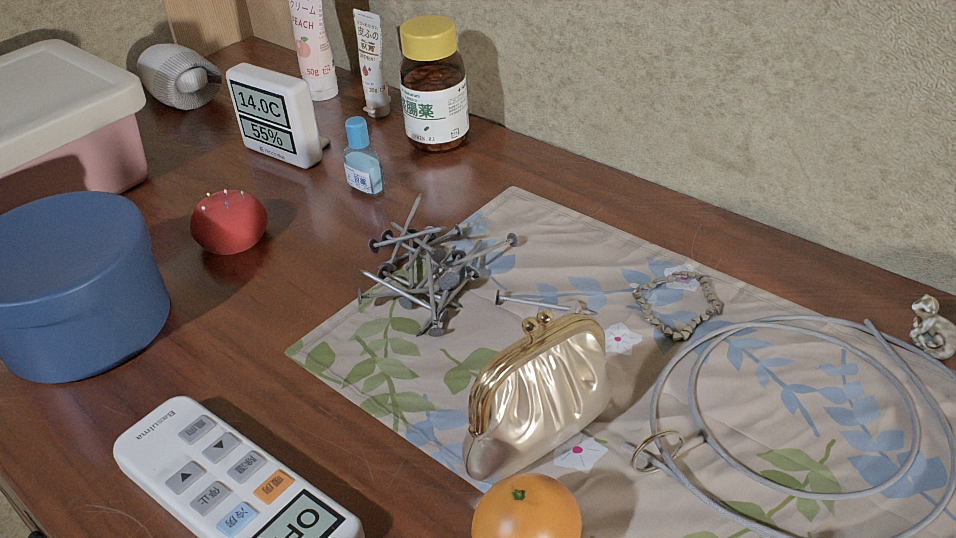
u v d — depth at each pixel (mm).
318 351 497
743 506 394
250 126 672
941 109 460
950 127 461
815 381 454
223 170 674
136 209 508
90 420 464
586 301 517
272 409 463
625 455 422
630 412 445
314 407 462
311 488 398
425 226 594
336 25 803
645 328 495
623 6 568
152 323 510
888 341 475
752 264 538
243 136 688
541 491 350
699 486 404
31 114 583
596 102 631
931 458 408
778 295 513
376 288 541
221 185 656
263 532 378
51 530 407
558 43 625
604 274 538
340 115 737
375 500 411
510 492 351
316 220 608
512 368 375
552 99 660
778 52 509
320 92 756
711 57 543
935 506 384
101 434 456
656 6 550
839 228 545
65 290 449
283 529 379
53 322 454
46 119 572
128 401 474
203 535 384
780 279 524
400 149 683
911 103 469
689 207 593
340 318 519
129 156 641
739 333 487
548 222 587
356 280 550
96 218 505
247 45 877
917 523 377
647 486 406
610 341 488
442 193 627
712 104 561
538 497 348
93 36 771
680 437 401
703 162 592
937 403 436
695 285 524
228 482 403
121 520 410
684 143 595
